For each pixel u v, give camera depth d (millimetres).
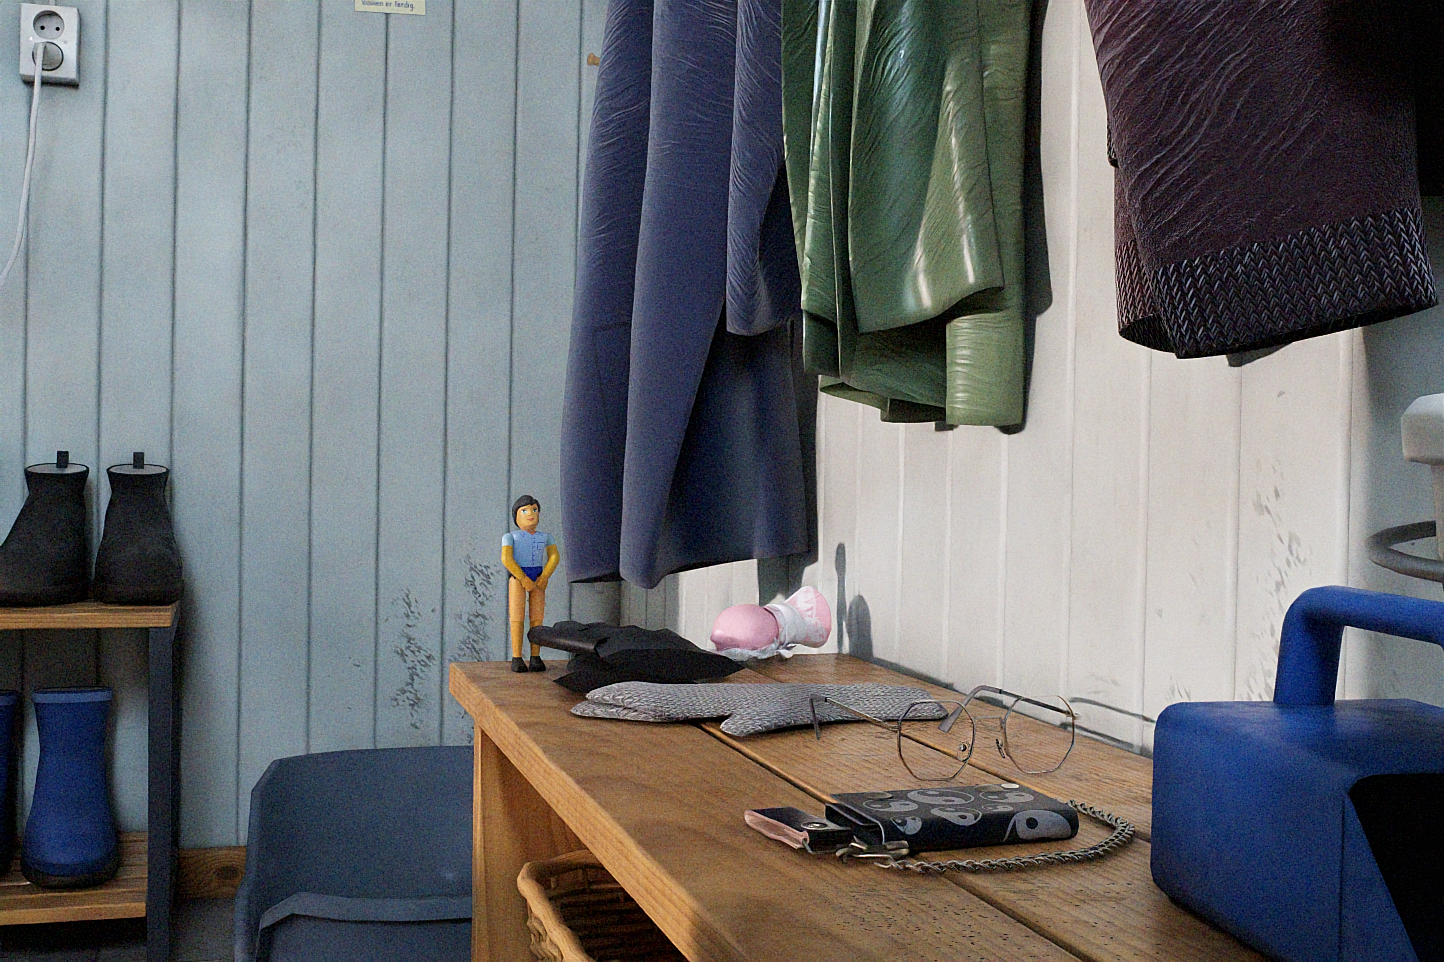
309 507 2188
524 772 1012
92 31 2085
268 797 2033
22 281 2065
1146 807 841
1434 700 756
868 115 1127
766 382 1540
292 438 2176
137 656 2118
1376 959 507
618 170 1567
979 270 1090
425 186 2226
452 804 2180
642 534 1504
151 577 1847
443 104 2231
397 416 2220
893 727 888
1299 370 857
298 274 2174
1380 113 694
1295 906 555
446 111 2233
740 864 712
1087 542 1068
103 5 2089
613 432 1564
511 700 1160
